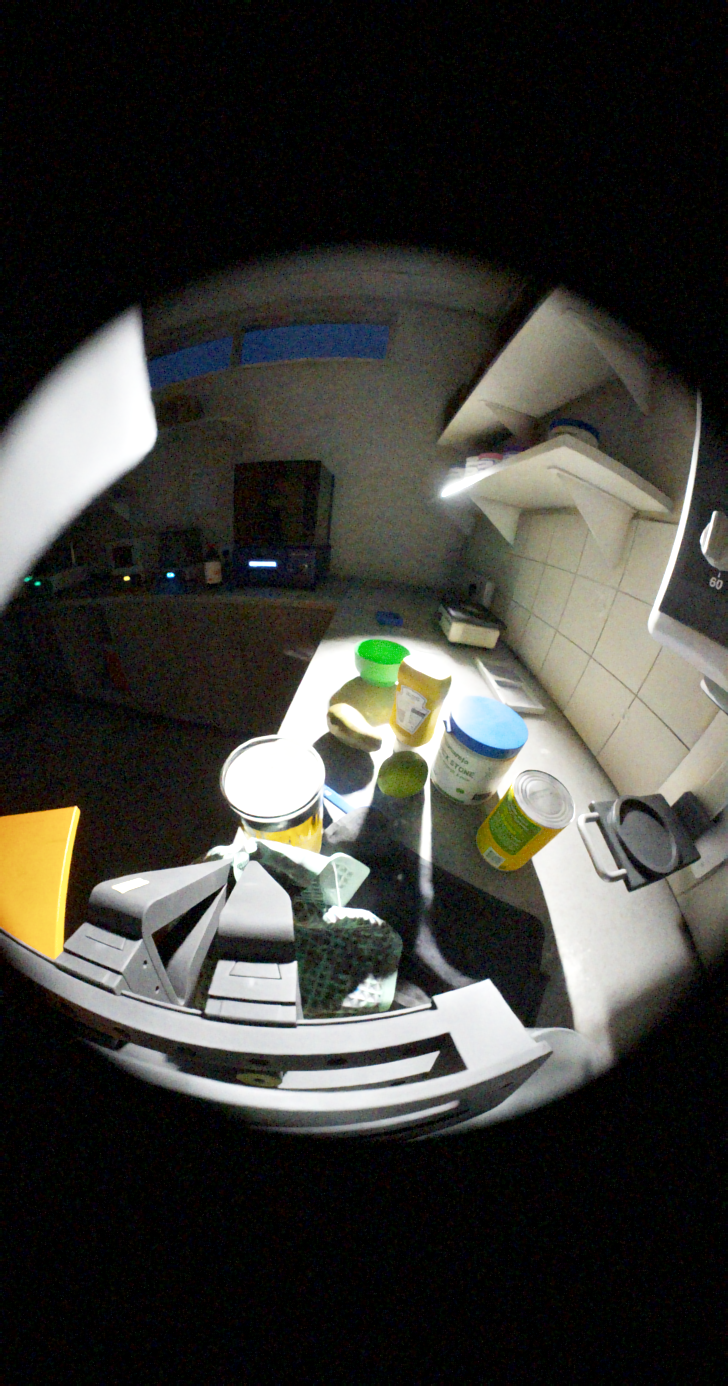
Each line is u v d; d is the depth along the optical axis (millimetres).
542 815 213
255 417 1036
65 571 1191
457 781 321
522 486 488
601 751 413
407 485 1261
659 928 151
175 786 1206
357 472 1234
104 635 1678
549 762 415
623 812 213
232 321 626
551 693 605
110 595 1051
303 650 1196
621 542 356
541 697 606
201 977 124
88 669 1549
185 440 1054
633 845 177
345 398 990
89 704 1565
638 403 191
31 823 174
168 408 798
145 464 1114
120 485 1164
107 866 754
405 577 1556
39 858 149
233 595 1050
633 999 95
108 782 1101
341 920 150
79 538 1330
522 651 763
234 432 1021
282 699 1351
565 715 541
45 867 145
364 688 551
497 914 212
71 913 518
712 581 89
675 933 136
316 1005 126
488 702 350
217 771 1346
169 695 1386
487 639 782
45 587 1107
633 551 334
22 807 749
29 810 761
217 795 1222
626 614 369
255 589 1150
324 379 921
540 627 671
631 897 199
